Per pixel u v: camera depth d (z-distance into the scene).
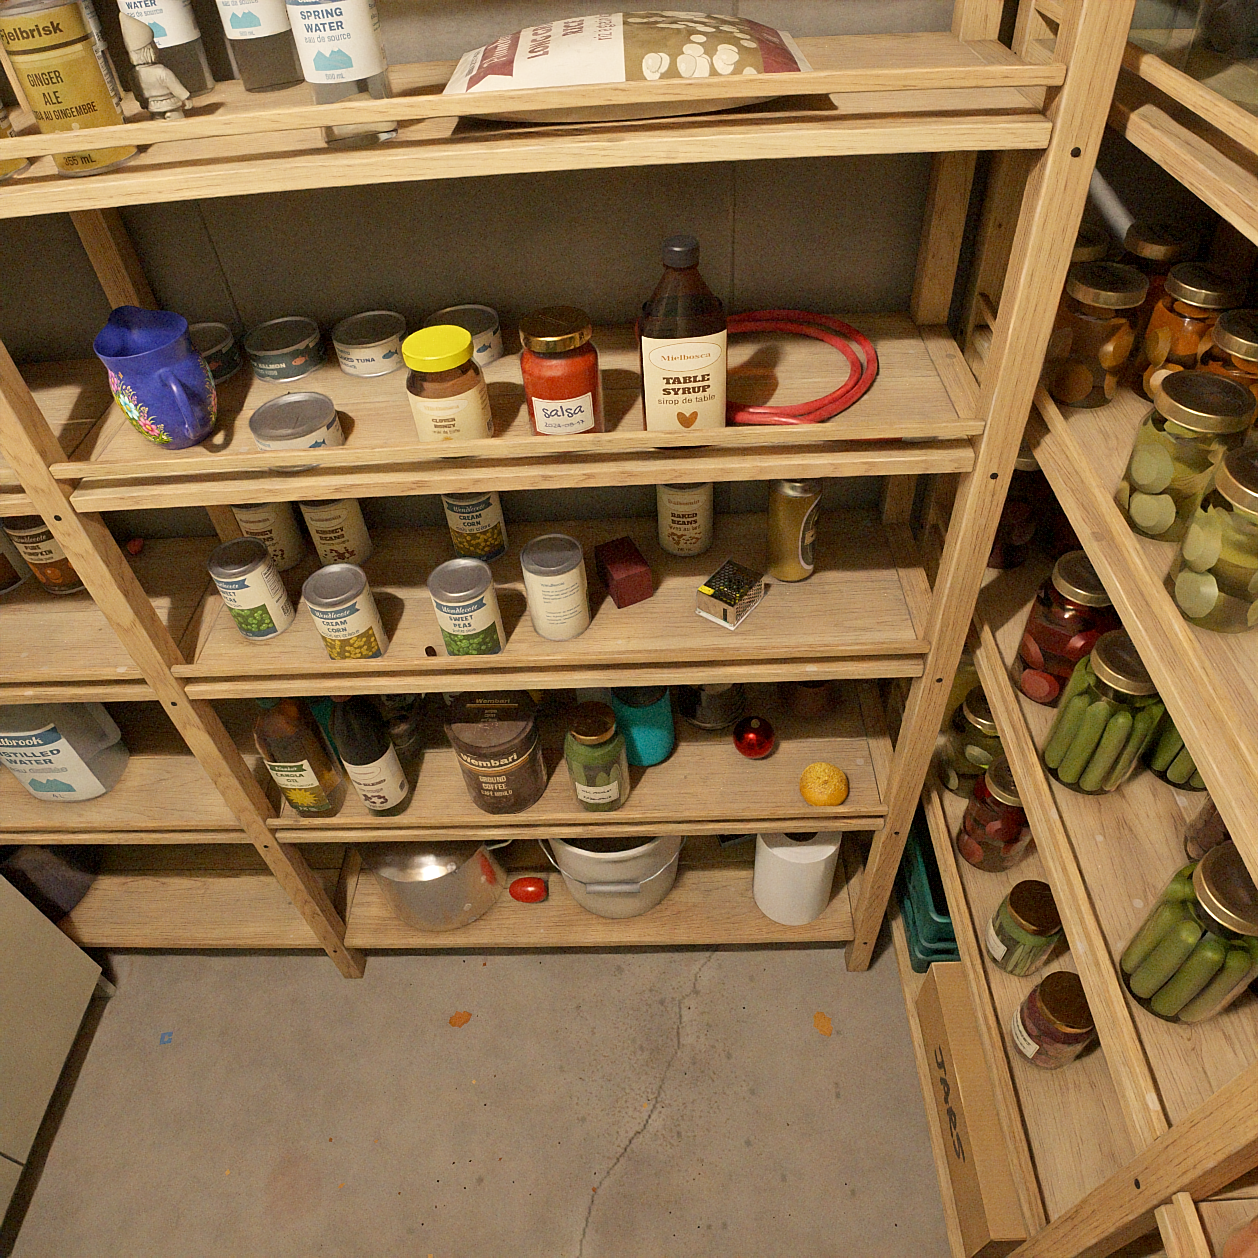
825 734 1.438
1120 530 0.716
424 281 1.071
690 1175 1.442
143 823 1.344
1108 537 0.771
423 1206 1.430
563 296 1.084
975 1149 1.188
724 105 0.690
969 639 1.114
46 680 1.108
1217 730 0.620
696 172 0.980
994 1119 1.213
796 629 1.133
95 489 0.918
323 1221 1.420
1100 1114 1.020
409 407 0.990
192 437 0.912
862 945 1.588
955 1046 1.286
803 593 1.178
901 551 1.226
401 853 1.503
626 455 0.899
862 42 0.850
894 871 1.405
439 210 1.011
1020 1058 1.071
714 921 1.608
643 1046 1.595
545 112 0.687
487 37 0.887
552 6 0.867
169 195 0.696
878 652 1.056
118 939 1.644
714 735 1.451
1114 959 0.810
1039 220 0.699
